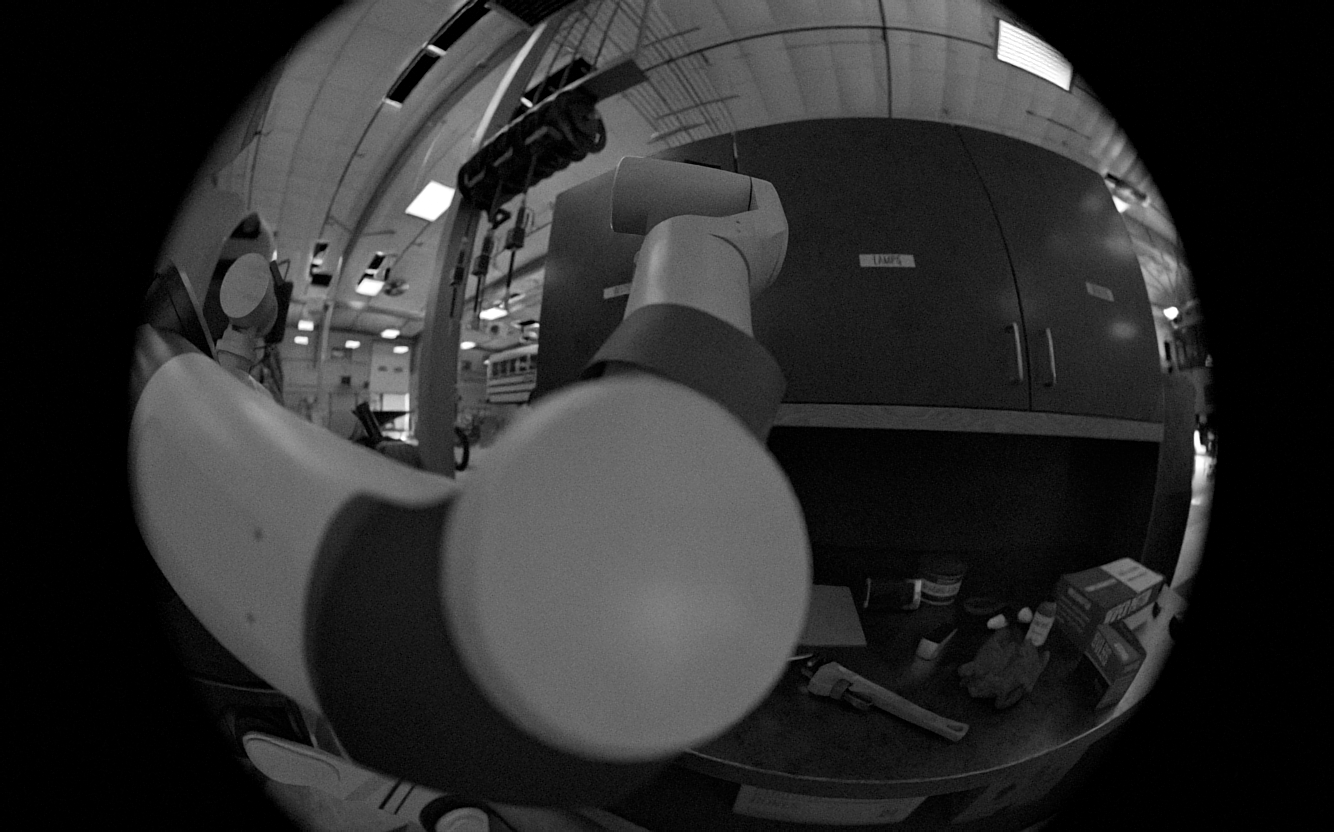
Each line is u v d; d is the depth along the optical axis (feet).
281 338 3.983
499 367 44.990
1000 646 0.845
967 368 1.566
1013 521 2.008
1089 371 1.010
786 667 1.311
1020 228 1.178
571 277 2.965
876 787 0.526
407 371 52.132
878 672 1.133
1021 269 1.251
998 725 0.492
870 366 1.879
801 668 1.236
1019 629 0.988
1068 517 1.628
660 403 0.211
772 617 0.200
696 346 0.382
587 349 2.879
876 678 1.096
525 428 0.170
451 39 5.448
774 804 1.398
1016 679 0.610
